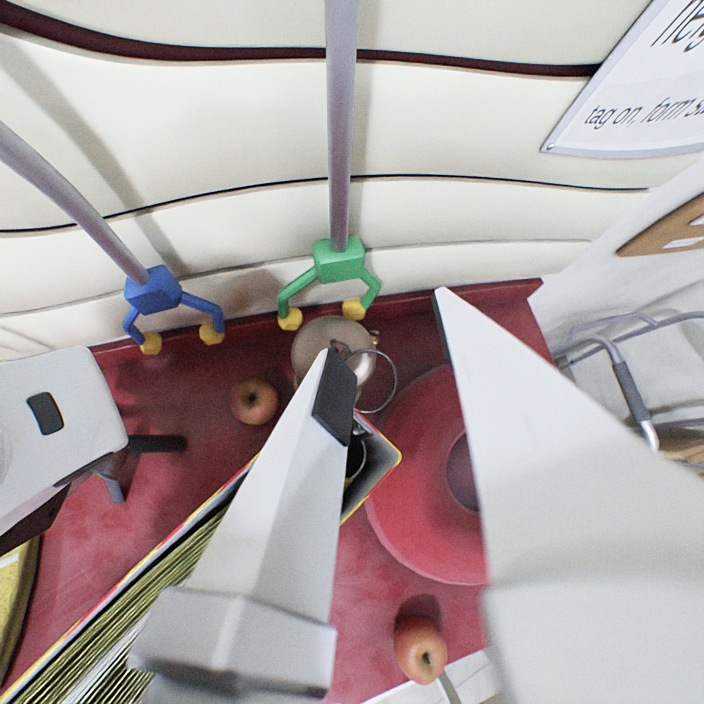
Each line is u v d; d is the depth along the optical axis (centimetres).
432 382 43.8
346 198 20.6
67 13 11.4
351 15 10.2
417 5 12.9
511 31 14.7
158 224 22.6
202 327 34.1
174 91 13.9
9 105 13.3
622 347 112.2
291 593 5.3
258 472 7.7
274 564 5.4
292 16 12.3
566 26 15.2
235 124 16.8
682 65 18.9
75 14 11.4
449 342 7.1
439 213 29.9
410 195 26.8
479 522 37.4
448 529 35.8
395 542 35.8
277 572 5.4
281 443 8.2
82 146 15.0
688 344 88.8
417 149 22.0
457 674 97.0
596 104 19.3
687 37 17.6
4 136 11.6
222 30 12.2
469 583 34.5
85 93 13.2
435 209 29.2
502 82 17.1
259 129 17.7
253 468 8.0
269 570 5.2
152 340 32.6
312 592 5.7
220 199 22.5
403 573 39.0
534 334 56.3
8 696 10.5
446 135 20.9
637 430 100.8
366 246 32.8
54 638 31.7
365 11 12.7
